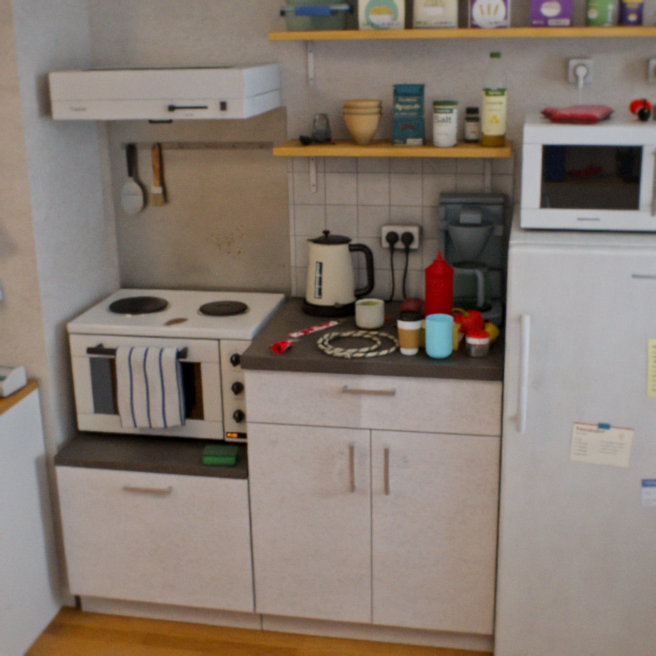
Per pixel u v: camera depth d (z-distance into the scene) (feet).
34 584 9.781
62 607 10.392
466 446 8.717
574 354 8.094
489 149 9.096
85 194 10.344
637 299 7.868
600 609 8.702
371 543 9.216
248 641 9.770
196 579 9.658
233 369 9.467
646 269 7.787
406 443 8.819
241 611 9.922
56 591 10.260
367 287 9.959
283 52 9.942
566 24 8.881
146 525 9.591
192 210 10.585
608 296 7.906
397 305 10.250
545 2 8.890
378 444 8.874
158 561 9.684
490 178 9.858
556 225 8.358
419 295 10.360
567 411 8.243
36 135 9.259
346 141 9.878
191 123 10.314
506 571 8.771
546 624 8.846
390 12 9.132
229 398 9.562
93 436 10.015
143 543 9.658
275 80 9.800
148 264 10.860
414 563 9.146
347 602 9.403
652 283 7.809
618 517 8.423
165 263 10.818
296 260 10.510
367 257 9.863
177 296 10.534
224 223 10.557
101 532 9.717
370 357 8.697
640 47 9.281
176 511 9.480
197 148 10.367
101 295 10.839
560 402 8.233
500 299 9.891
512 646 8.976
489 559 8.988
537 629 8.877
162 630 9.971
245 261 10.633
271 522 9.313
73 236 10.111
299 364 8.722
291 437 9.020
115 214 10.768
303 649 9.627
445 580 9.135
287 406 8.940
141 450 9.666
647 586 8.553
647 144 8.030
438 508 8.940
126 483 9.473
